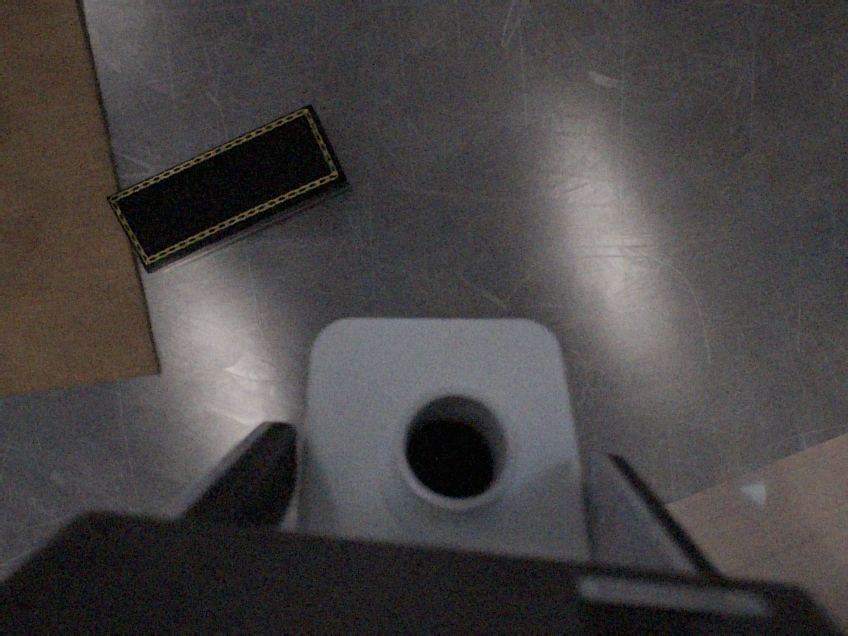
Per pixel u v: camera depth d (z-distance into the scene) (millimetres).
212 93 375
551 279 415
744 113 407
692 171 410
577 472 126
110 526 61
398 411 122
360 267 402
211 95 375
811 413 450
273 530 63
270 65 375
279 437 117
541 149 399
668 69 397
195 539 60
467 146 394
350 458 119
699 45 396
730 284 427
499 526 111
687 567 80
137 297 389
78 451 407
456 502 93
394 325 144
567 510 119
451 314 413
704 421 443
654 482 448
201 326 399
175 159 380
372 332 141
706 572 79
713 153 410
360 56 379
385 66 381
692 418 442
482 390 127
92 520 62
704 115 405
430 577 57
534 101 393
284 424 125
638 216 413
